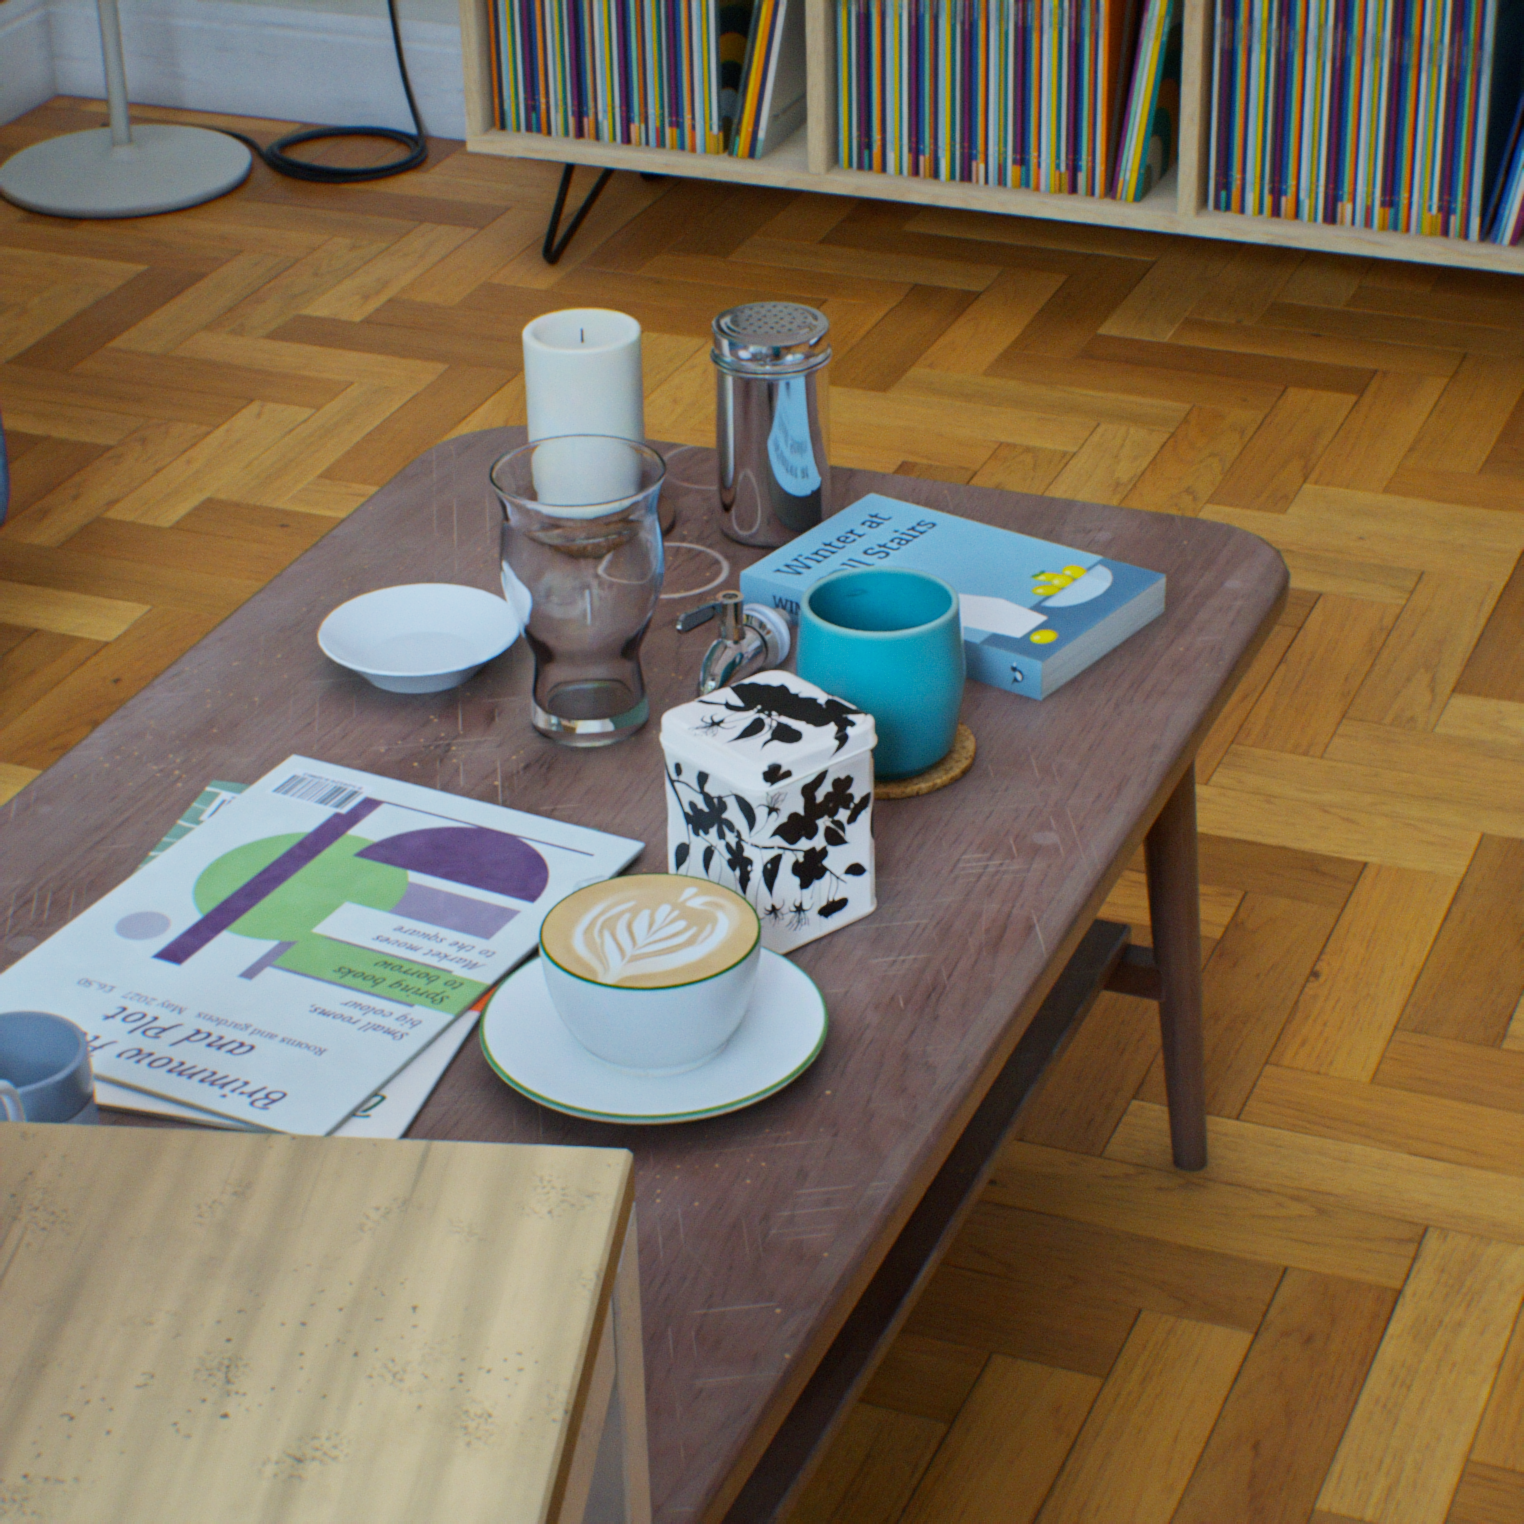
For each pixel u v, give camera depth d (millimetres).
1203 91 3268
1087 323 3483
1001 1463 1983
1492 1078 2311
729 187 3853
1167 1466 1978
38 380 3409
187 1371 862
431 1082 1569
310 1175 934
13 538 3092
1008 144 3377
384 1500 819
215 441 3270
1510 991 2402
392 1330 875
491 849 1742
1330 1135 2257
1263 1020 2377
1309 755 2700
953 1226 1899
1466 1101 2288
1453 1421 2007
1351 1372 2047
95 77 4162
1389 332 3448
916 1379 2050
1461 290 3542
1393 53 3192
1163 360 3396
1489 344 3416
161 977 1643
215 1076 1569
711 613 1862
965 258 3648
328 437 3273
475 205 3819
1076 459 3196
